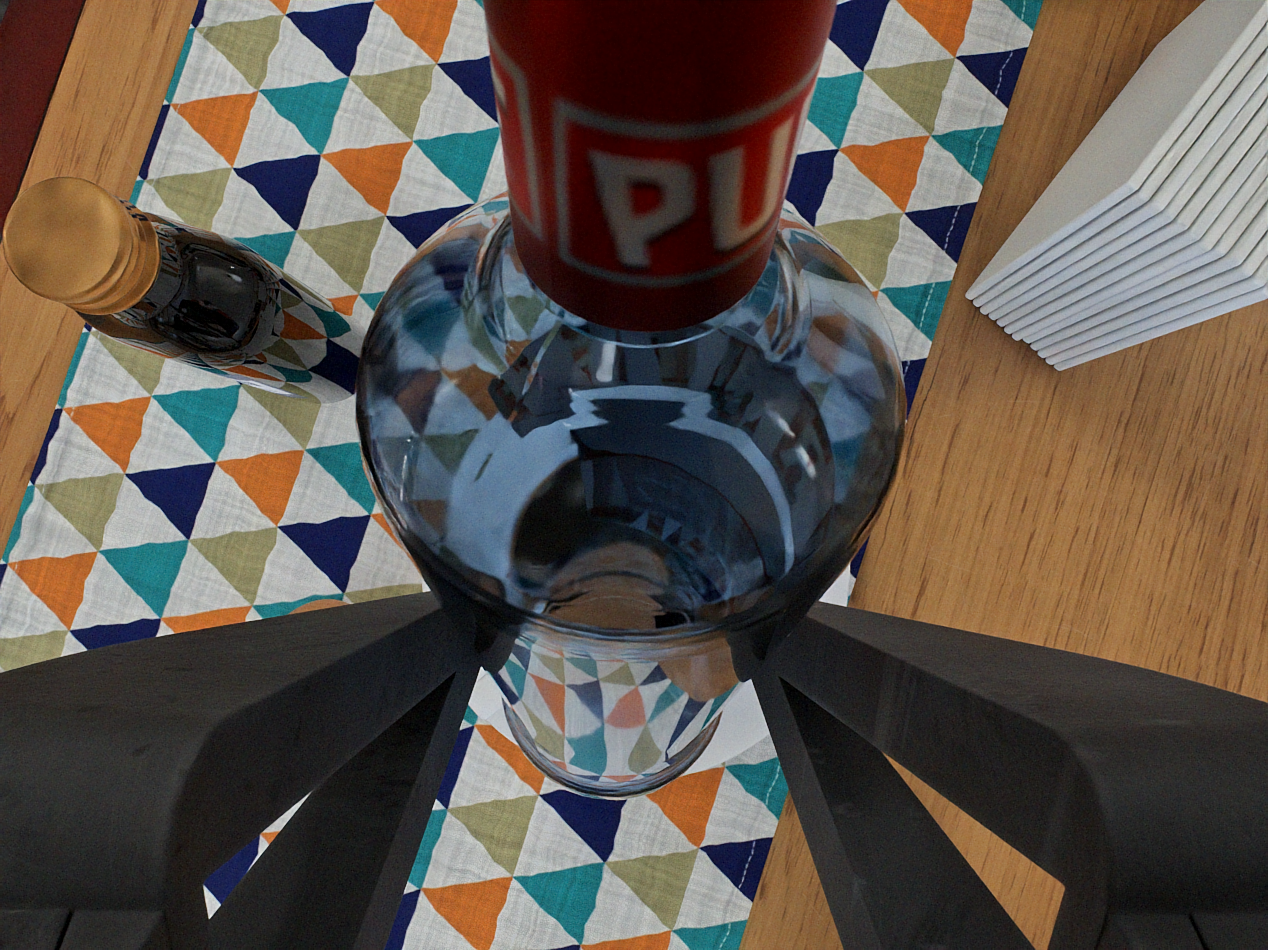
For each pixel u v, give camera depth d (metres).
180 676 0.060
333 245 0.348
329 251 0.348
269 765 0.058
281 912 0.079
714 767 0.339
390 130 0.349
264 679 0.061
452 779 0.341
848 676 0.087
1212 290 0.239
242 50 0.351
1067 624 0.340
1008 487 0.342
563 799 0.340
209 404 0.347
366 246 0.348
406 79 0.349
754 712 0.323
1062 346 0.323
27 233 0.207
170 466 0.347
